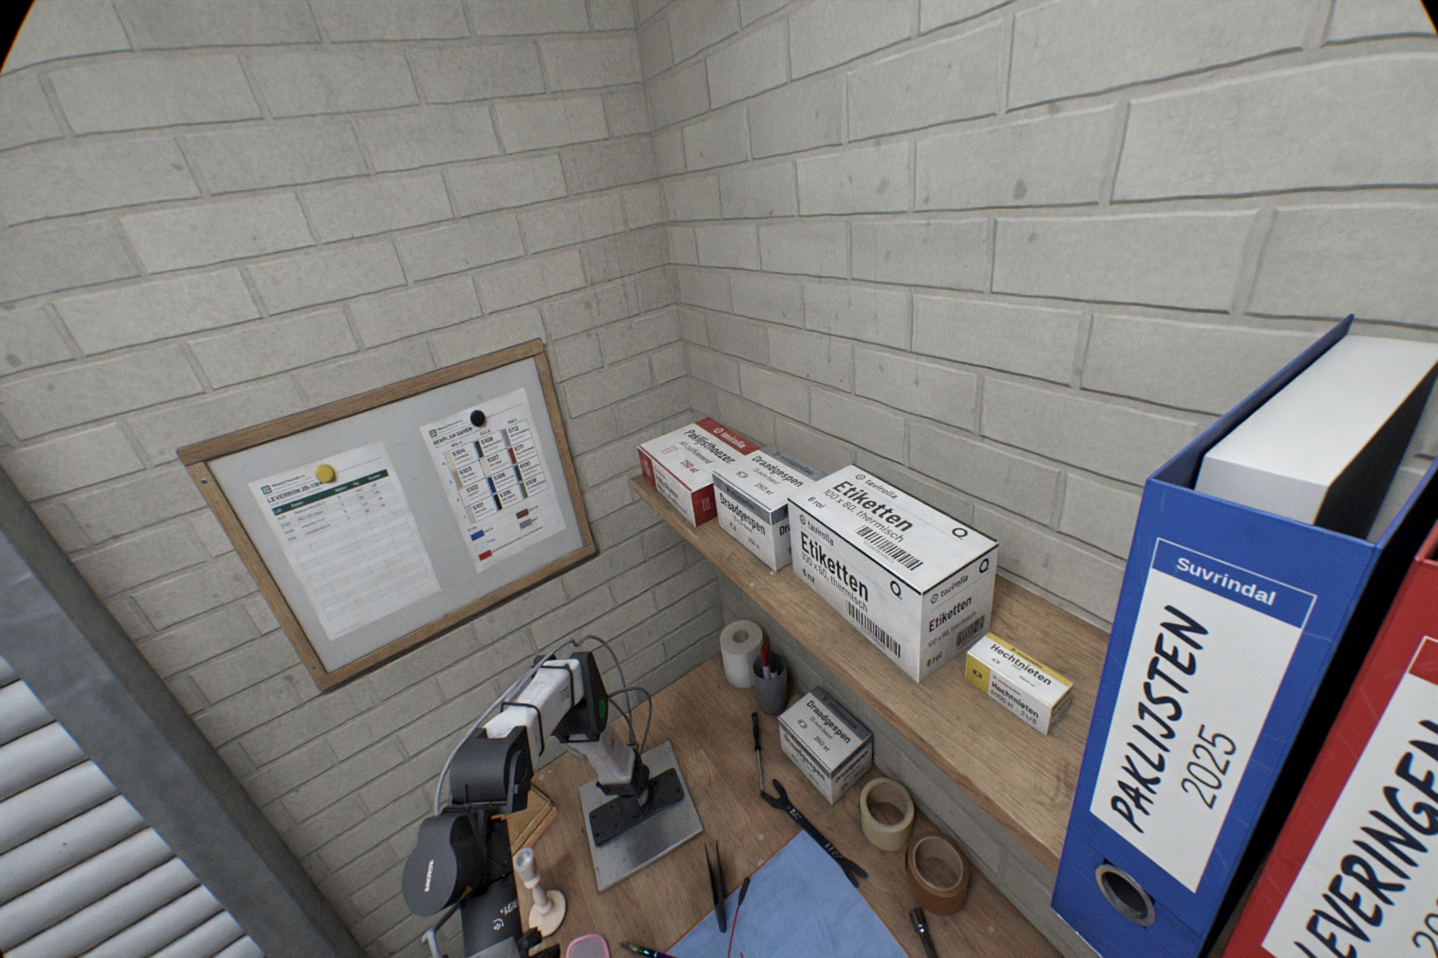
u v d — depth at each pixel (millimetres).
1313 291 400
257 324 864
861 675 617
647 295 1210
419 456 1037
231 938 1068
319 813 1140
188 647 937
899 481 821
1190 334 466
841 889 961
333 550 1002
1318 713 276
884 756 1106
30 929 886
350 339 935
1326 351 366
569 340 1144
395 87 873
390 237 924
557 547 1254
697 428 1109
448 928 1407
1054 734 522
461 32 898
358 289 921
